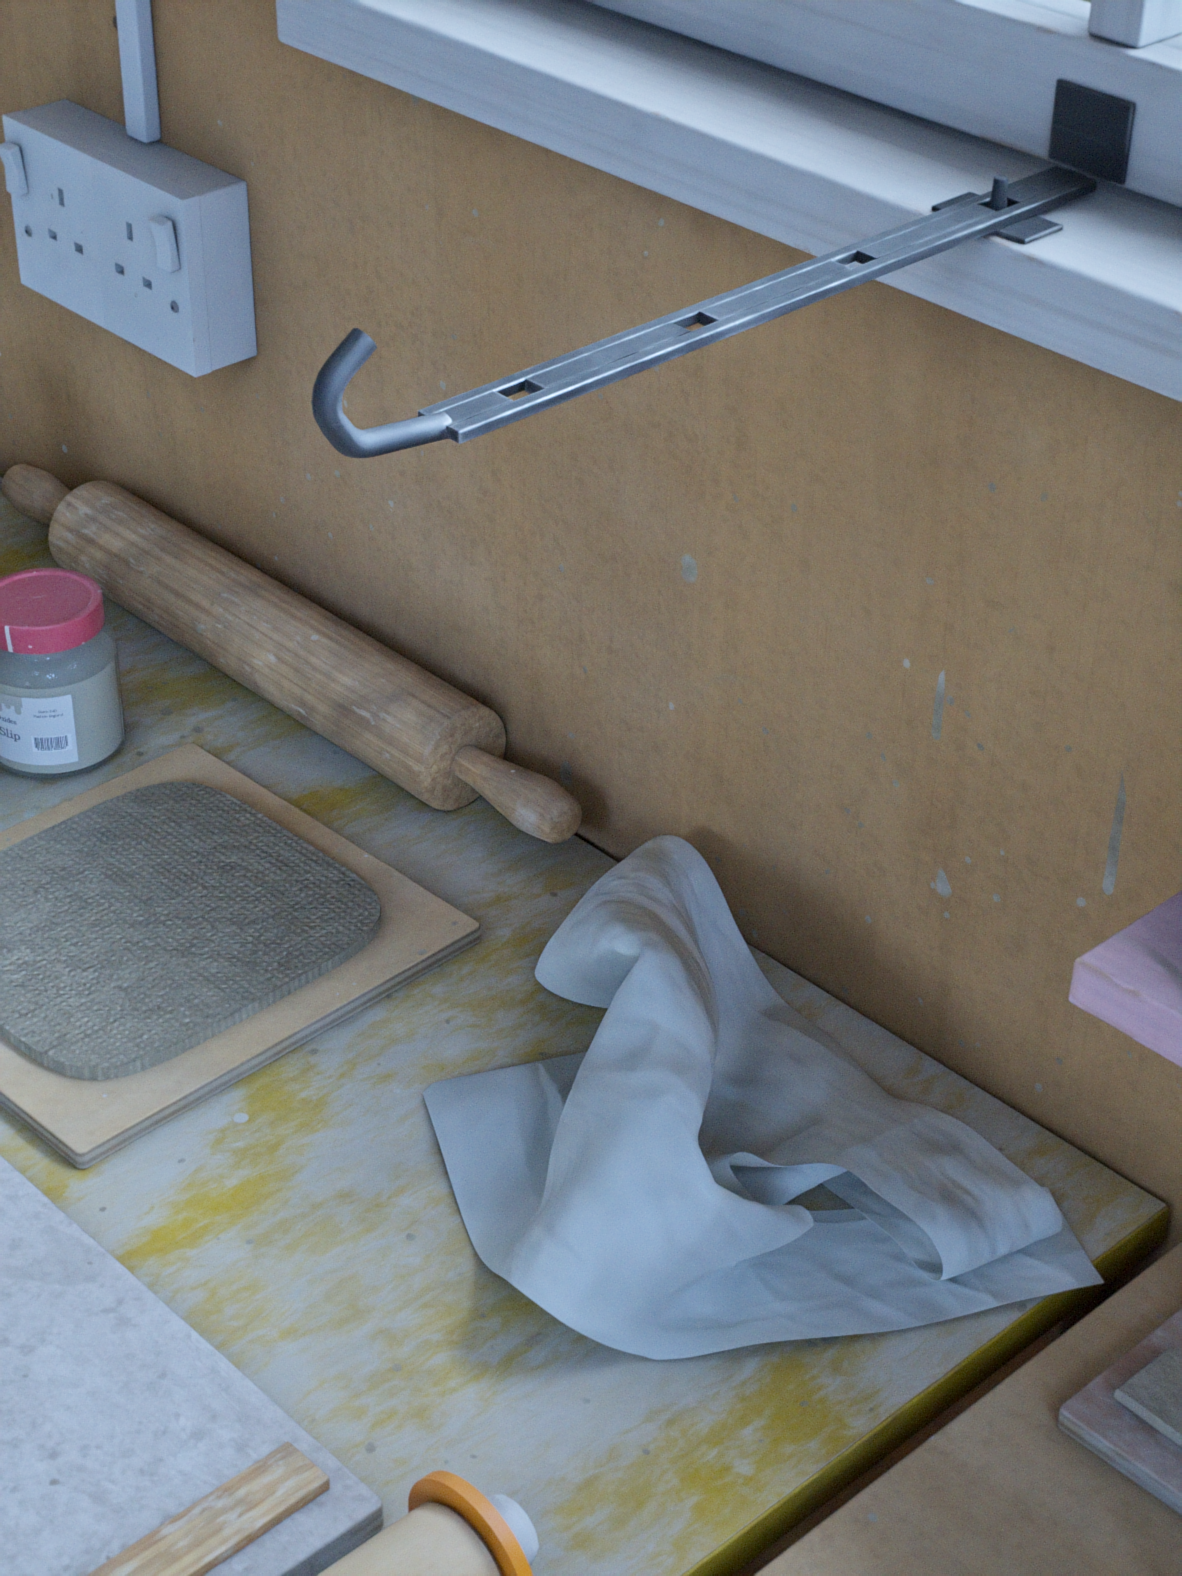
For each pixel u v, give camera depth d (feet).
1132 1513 2.900
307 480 4.155
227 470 4.320
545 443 3.675
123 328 4.161
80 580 4.047
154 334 4.100
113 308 4.161
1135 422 2.894
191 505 4.446
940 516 3.166
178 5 3.929
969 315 2.882
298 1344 3.092
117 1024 3.497
